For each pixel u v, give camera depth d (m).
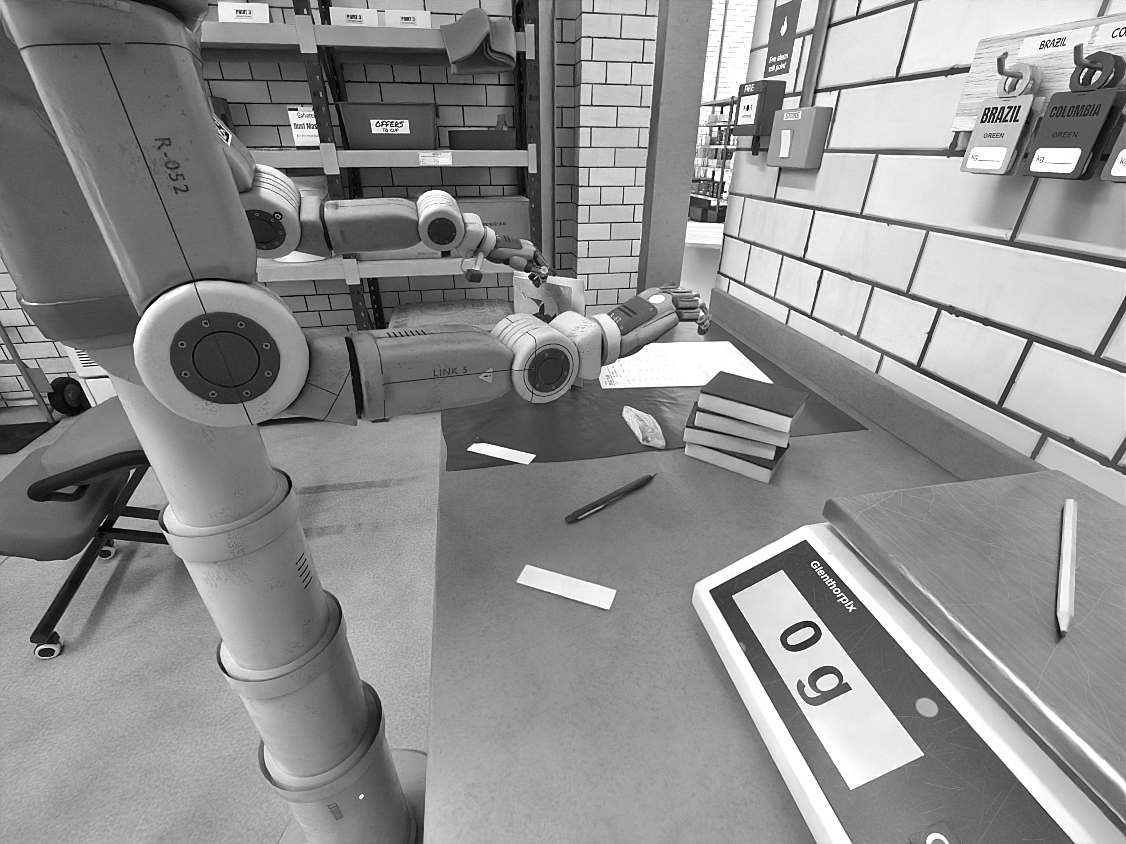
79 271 0.309
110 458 1.092
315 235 0.594
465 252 0.665
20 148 0.274
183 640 1.423
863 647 0.322
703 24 0.926
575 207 2.665
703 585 0.414
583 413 0.758
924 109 0.645
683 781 0.320
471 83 2.379
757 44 0.982
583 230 2.659
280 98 2.271
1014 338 0.563
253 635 0.527
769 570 0.394
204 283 0.256
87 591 1.575
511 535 0.523
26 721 1.214
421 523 1.875
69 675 1.323
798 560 0.388
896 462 0.647
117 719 1.222
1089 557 0.335
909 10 0.652
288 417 2.468
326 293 2.713
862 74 0.738
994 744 0.260
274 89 2.252
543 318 0.800
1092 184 0.479
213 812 1.053
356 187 2.476
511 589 0.459
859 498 0.392
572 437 0.696
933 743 0.271
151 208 0.239
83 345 0.332
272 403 0.286
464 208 2.222
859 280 0.782
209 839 1.011
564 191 2.687
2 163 0.272
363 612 1.515
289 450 2.317
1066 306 0.510
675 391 0.828
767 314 1.013
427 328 0.362
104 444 1.198
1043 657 0.269
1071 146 0.449
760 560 0.406
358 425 2.527
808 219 0.884
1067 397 0.516
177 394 0.262
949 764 0.262
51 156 0.283
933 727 0.276
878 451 0.670
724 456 0.627
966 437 0.599
